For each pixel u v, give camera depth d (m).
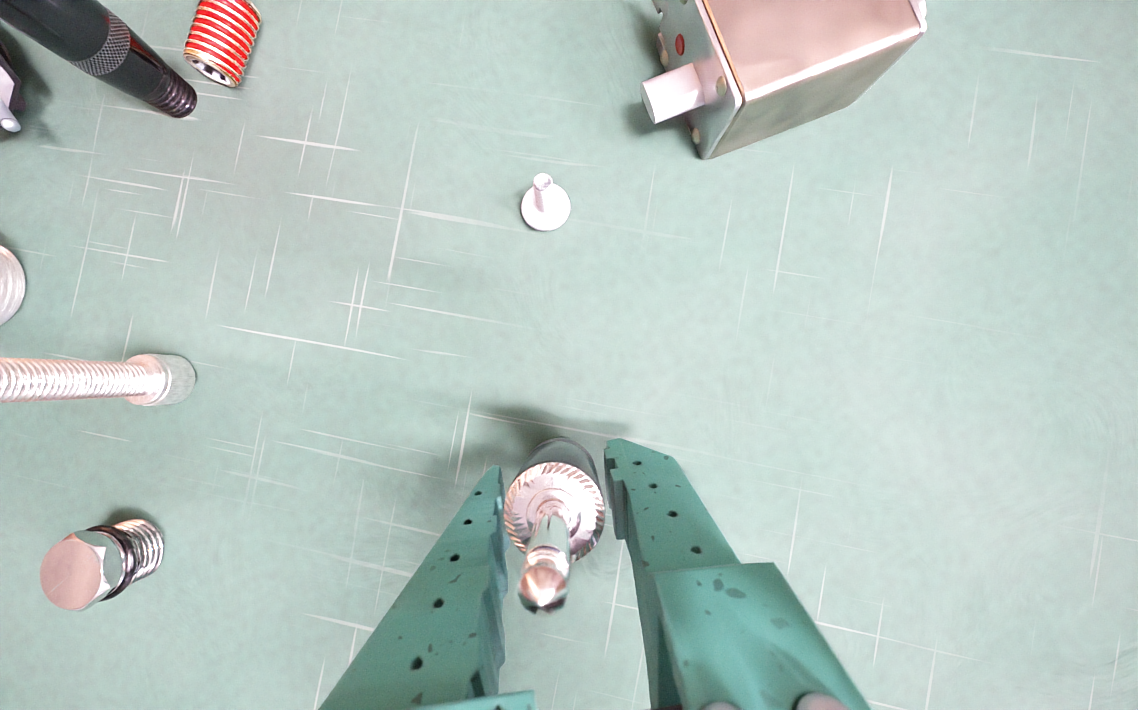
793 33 0.104
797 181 0.131
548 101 0.139
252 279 0.144
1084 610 0.120
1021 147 0.127
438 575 0.075
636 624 0.129
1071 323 0.124
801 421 0.128
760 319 0.130
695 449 0.130
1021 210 0.126
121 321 0.147
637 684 0.128
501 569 0.088
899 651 0.123
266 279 0.143
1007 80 0.128
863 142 0.130
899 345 0.127
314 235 0.143
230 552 0.140
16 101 0.144
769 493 0.128
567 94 0.138
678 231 0.134
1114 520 0.120
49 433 0.147
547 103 0.139
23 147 0.152
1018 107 0.127
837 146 0.131
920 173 0.129
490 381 0.136
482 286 0.138
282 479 0.140
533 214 0.133
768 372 0.130
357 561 0.137
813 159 0.131
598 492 0.077
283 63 0.147
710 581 0.055
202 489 0.142
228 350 0.143
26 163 0.152
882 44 0.103
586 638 0.130
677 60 0.126
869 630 0.124
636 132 0.136
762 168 0.132
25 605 0.145
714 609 0.052
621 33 0.138
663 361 0.132
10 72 0.138
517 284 0.137
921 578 0.124
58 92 0.152
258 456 0.141
